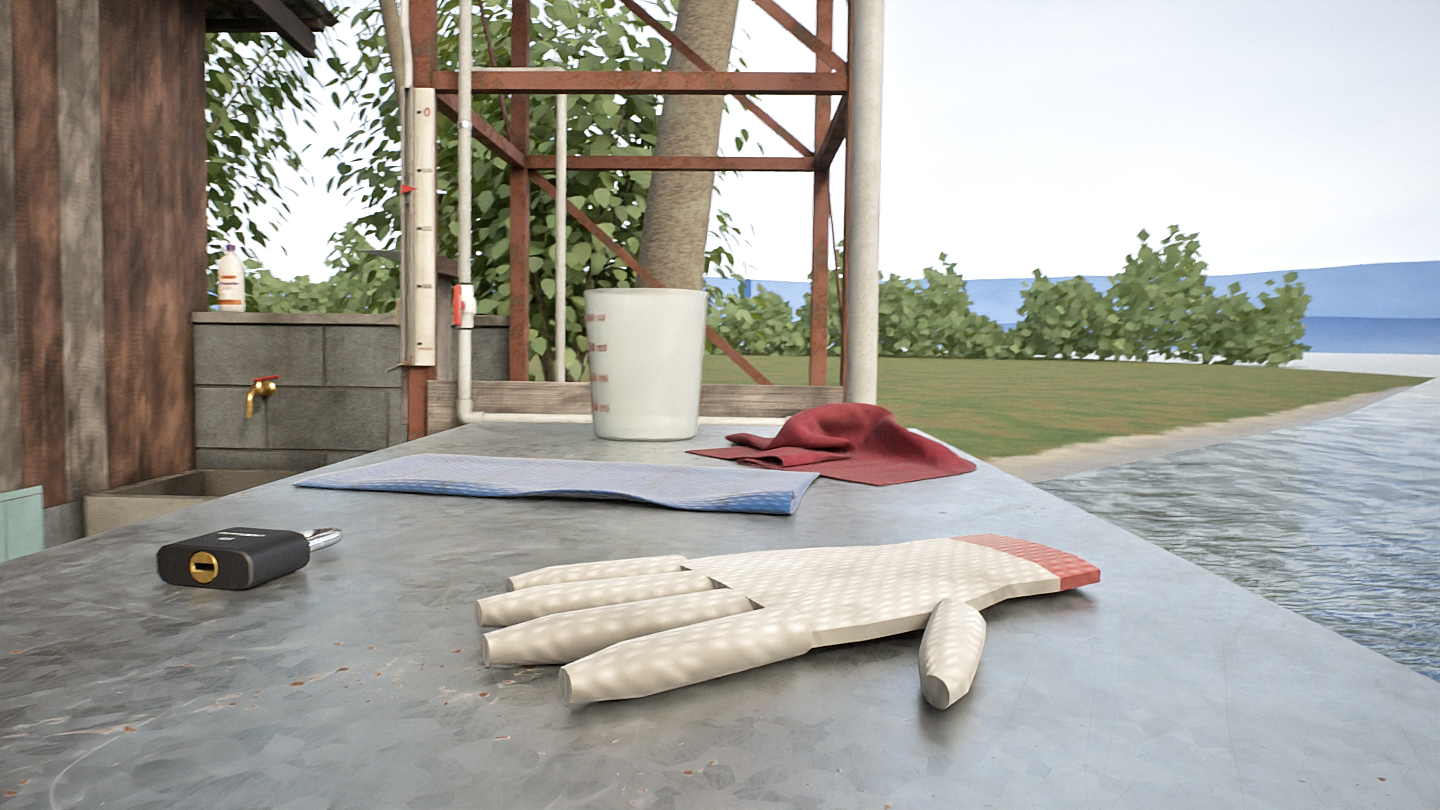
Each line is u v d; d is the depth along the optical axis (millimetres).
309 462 2967
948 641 233
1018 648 265
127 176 2622
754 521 451
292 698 220
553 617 250
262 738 198
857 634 258
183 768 183
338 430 2957
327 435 2959
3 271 2177
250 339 2949
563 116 2479
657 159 2809
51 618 278
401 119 1915
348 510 464
